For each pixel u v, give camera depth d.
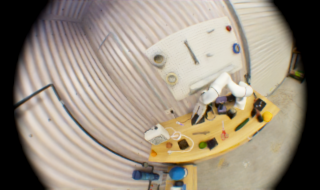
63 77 0.201
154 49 0.547
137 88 0.812
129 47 0.566
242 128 0.291
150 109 0.970
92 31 0.398
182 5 0.266
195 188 0.377
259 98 0.247
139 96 0.881
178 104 0.857
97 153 0.276
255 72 0.357
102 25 0.389
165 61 0.597
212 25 0.312
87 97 0.400
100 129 0.419
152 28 0.454
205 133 0.518
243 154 0.346
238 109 0.429
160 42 0.506
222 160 0.553
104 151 0.342
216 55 0.469
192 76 0.632
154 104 0.918
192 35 0.426
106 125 0.488
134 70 0.714
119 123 0.613
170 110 0.901
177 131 0.774
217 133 0.455
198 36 0.418
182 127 0.780
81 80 0.375
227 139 0.343
